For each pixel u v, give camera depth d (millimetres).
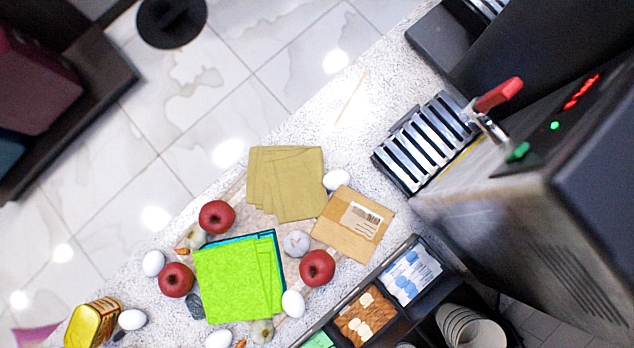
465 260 587
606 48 341
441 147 627
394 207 661
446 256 650
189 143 1593
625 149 206
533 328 532
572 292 297
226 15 1661
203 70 1631
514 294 477
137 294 645
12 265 1534
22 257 1538
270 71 1628
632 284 200
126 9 1660
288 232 653
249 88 1619
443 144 627
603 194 203
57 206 1565
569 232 231
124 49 1648
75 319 562
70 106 1494
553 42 400
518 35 440
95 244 1545
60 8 1325
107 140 1598
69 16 1393
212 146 1591
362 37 1643
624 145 206
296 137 676
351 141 675
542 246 284
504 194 281
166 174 1578
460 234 488
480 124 424
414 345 627
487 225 367
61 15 1356
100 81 1506
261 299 624
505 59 496
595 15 324
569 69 408
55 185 1576
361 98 684
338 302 640
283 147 668
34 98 1243
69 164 1587
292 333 637
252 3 1667
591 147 206
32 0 1184
